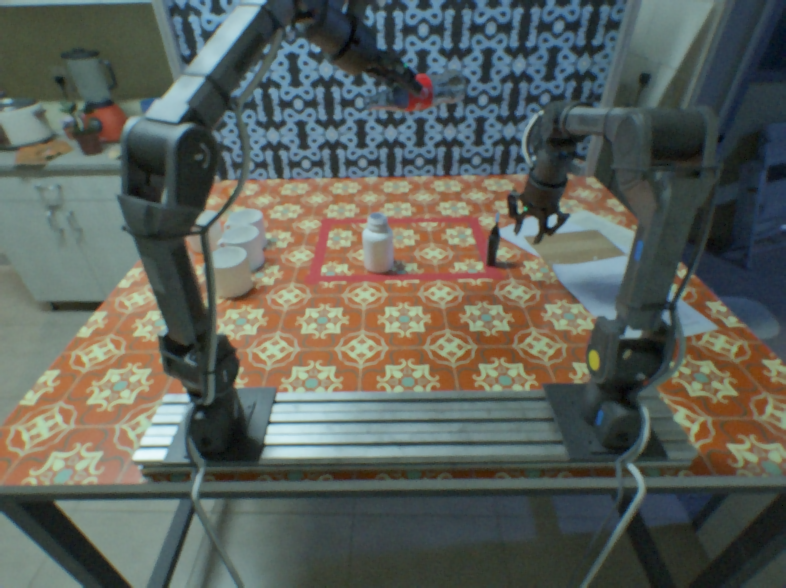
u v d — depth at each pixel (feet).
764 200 8.087
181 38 4.259
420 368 2.656
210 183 1.550
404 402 2.314
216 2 4.083
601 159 6.741
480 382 2.556
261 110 4.659
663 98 5.173
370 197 4.672
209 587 4.319
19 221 6.724
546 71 4.431
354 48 2.084
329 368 2.673
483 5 4.096
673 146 1.564
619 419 1.887
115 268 7.210
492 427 2.150
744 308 7.452
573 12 4.128
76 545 2.698
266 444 2.107
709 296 3.166
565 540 4.600
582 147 4.893
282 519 4.841
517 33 4.232
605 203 4.432
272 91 4.546
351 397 2.320
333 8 1.978
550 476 2.077
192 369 1.787
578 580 4.299
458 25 4.192
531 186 2.750
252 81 1.633
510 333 2.892
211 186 1.566
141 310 3.177
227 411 2.035
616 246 3.715
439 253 3.723
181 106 1.464
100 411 2.445
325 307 3.159
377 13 4.134
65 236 6.865
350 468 2.090
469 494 2.219
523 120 4.719
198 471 2.107
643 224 1.636
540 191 2.718
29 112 6.473
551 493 2.213
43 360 6.940
